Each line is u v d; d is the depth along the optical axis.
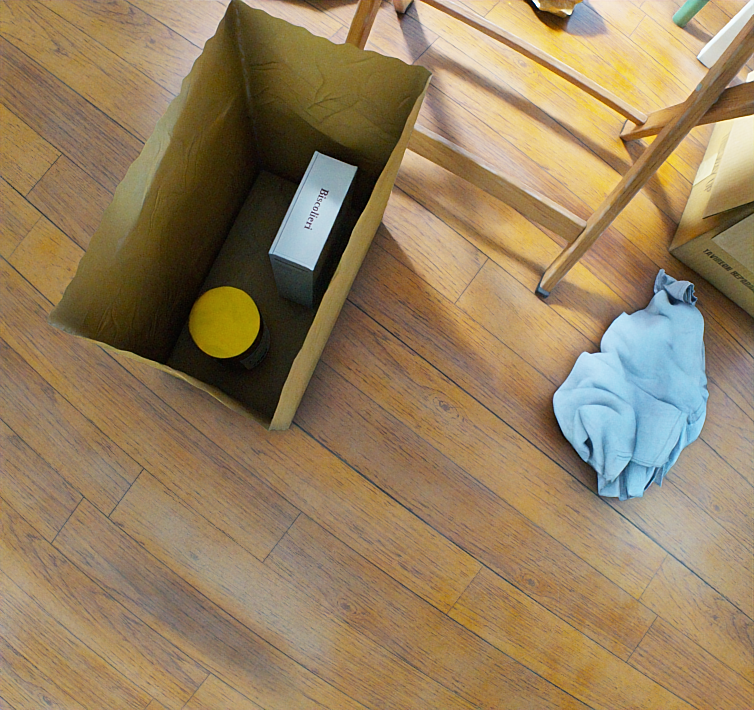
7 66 0.766
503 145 0.830
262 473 0.739
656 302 0.783
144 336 0.613
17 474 0.701
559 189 0.831
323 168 0.594
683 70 0.891
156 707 0.682
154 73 0.788
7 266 0.732
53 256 0.742
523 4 0.870
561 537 0.769
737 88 0.476
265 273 0.766
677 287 0.772
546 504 0.772
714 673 0.767
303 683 0.709
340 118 0.558
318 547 0.734
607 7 0.890
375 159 0.623
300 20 0.823
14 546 0.688
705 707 0.759
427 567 0.745
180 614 0.704
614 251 0.828
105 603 0.694
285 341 0.758
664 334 0.759
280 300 0.764
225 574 0.717
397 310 0.782
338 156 0.641
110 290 0.473
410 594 0.739
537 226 0.819
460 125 0.826
